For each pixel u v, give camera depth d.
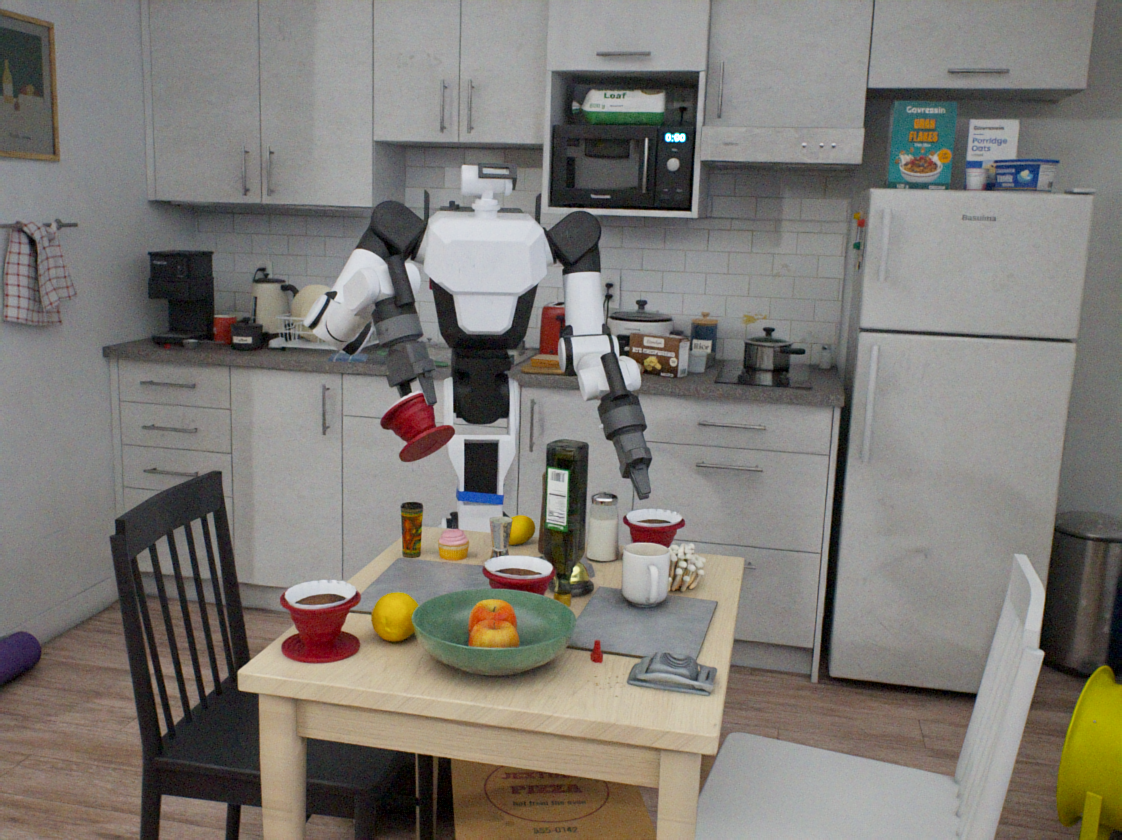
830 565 3.756
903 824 1.801
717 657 1.730
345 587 1.749
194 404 3.750
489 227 2.462
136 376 3.782
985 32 3.237
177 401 3.763
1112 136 3.505
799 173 3.732
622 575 1.929
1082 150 3.532
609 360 2.235
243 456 3.743
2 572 3.350
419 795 2.293
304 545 3.752
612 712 1.531
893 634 3.307
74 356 3.613
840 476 3.559
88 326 3.674
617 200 3.536
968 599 3.238
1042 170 3.102
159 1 3.803
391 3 3.621
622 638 1.779
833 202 3.724
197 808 2.622
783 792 1.889
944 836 1.769
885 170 3.395
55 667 3.374
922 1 3.260
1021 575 1.770
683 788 1.522
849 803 1.860
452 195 4.020
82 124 3.566
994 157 3.313
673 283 3.895
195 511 2.160
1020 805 2.748
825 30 3.335
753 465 3.352
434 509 3.618
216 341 3.776
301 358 3.620
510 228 2.467
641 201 3.519
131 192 3.855
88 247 3.643
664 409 3.383
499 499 2.599
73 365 3.611
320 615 1.655
